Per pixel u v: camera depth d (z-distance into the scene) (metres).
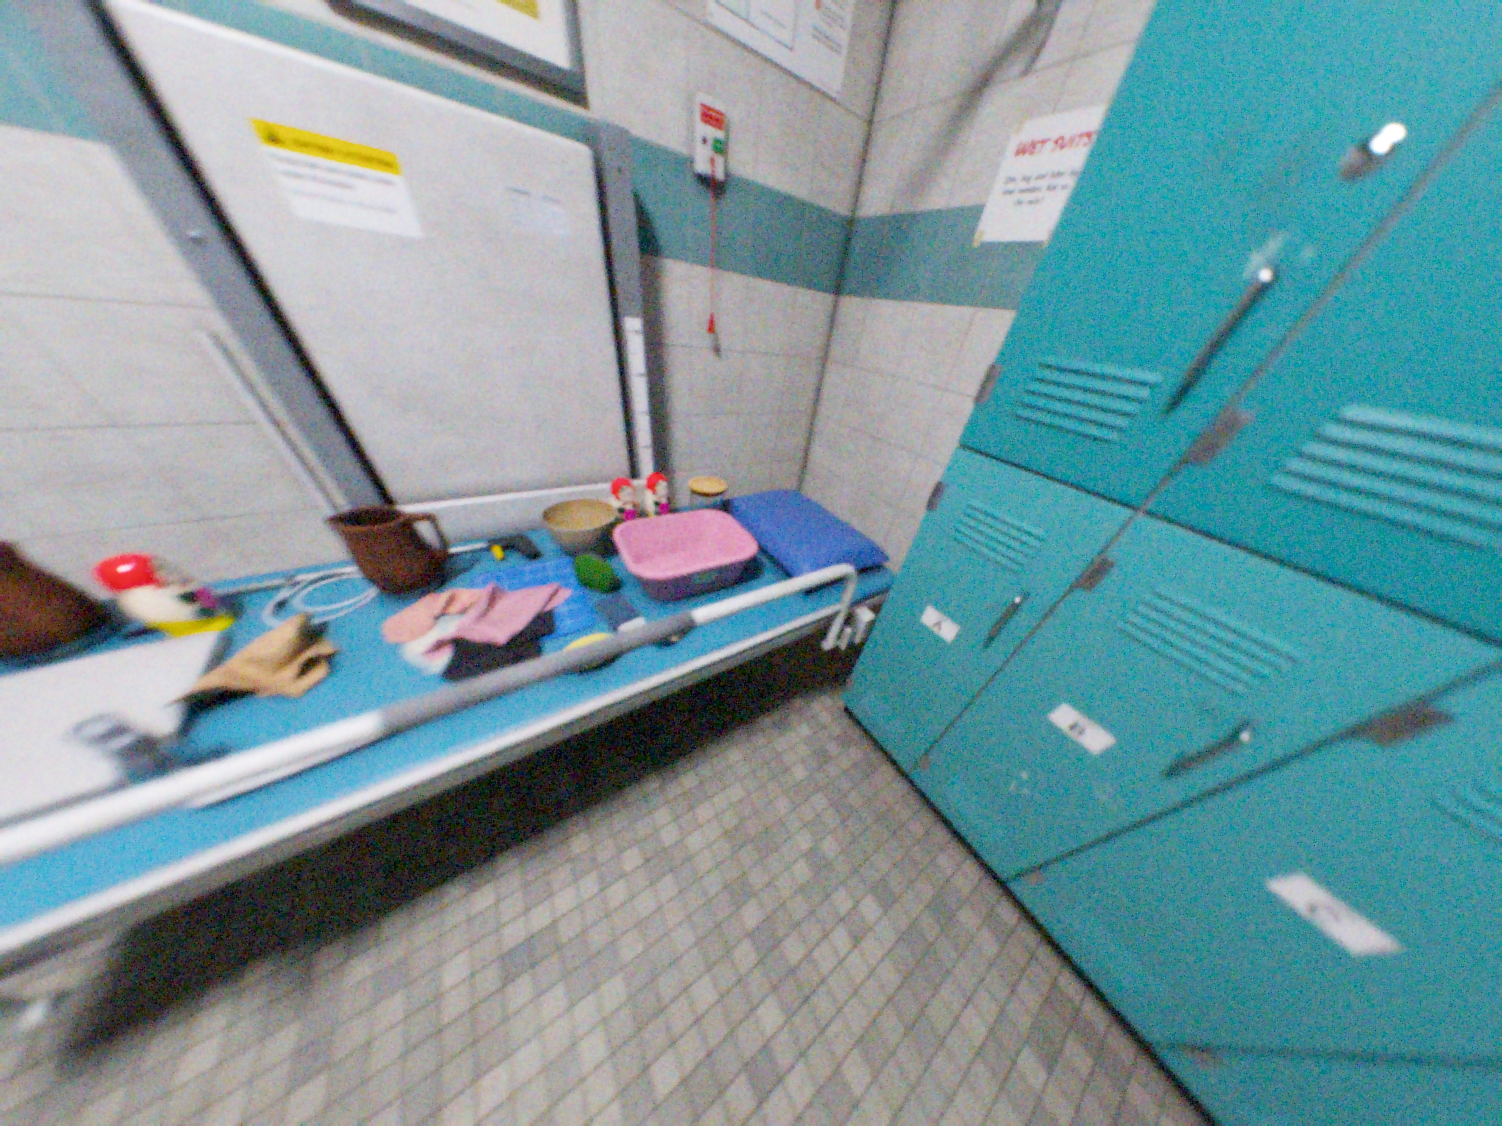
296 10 0.541
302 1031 0.634
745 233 1.035
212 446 0.738
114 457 0.681
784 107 0.919
